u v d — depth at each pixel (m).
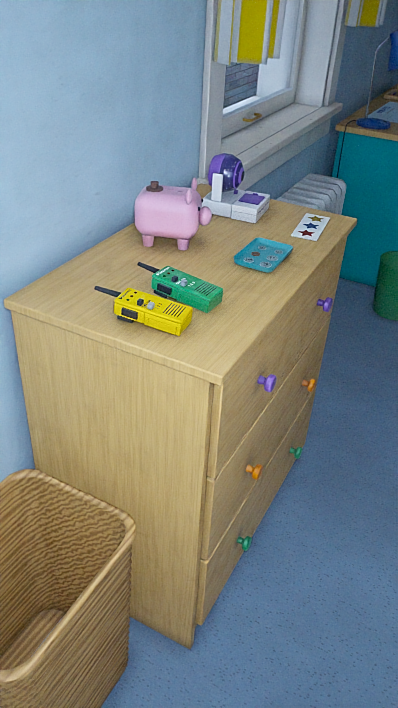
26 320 1.079
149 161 1.402
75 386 1.106
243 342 0.989
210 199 1.425
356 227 2.830
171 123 1.438
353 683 1.350
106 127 1.217
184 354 0.952
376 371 2.350
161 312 0.987
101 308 1.056
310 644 1.420
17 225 1.074
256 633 1.436
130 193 1.372
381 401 2.196
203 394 0.959
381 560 1.625
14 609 1.350
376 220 2.768
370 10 2.209
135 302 1.003
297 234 1.362
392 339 2.548
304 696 1.321
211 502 1.118
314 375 1.654
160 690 1.317
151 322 0.997
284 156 2.175
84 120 1.149
